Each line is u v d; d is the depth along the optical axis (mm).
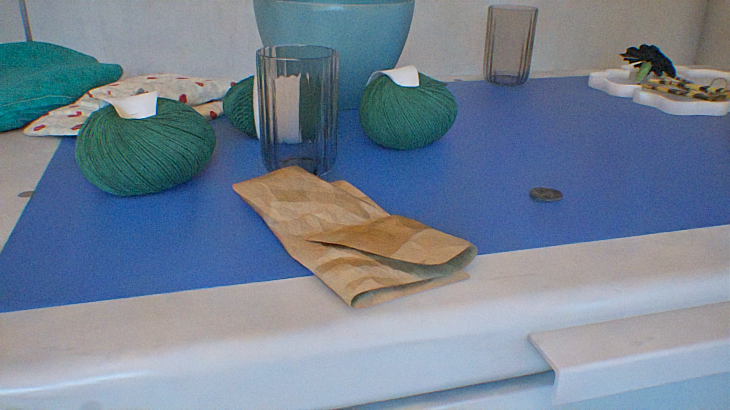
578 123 679
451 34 983
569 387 329
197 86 648
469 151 584
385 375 336
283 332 319
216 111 665
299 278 367
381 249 362
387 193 487
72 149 569
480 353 348
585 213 459
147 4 849
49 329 316
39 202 459
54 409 290
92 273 366
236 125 589
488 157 570
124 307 335
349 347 323
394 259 370
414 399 367
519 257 396
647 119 700
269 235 416
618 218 452
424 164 549
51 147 575
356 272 351
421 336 333
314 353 319
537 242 414
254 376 313
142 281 359
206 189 488
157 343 307
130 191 463
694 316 371
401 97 558
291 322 326
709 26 1086
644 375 342
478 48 1005
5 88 635
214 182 501
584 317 359
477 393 373
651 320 366
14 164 533
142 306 337
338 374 327
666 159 574
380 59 664
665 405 419
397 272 357
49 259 381
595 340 347
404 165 546
